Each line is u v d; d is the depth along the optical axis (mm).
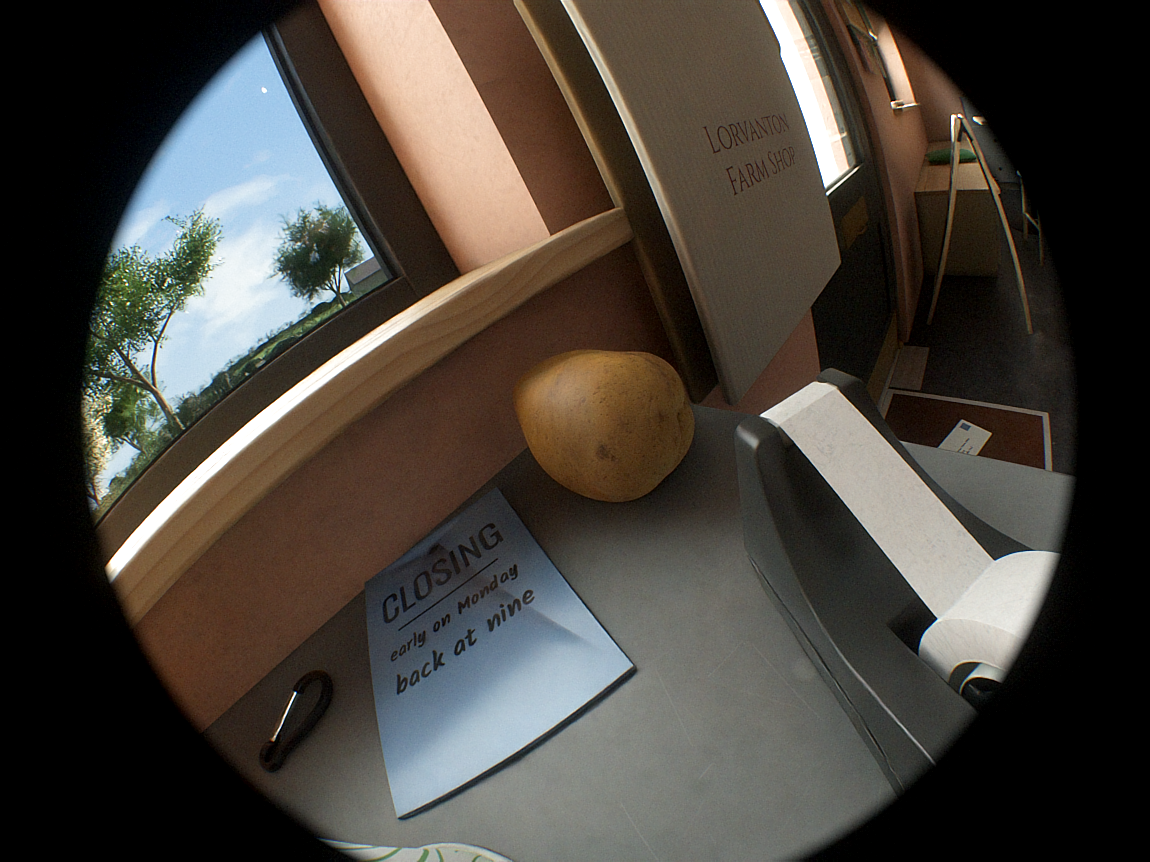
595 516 184
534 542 182
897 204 1029
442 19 177
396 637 162
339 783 101
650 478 147
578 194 267
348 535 206
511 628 144
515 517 204
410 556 213
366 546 213
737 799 68
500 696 119
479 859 65
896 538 62
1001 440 724
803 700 82
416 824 84
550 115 241
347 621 189
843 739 68
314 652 175
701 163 228
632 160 238
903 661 53
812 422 83
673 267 275
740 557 132
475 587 172
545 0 174
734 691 94
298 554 188
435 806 89
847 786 57
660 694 103
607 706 106
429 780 96
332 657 167
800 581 77
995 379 875
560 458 154
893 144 1045
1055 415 643
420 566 201
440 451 236
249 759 115
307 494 189
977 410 840
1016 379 819
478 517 218
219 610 157
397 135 306
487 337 244
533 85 228
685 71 208
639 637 123
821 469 76
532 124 234
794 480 85
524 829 77
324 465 194
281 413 148
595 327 295
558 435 149
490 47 202
